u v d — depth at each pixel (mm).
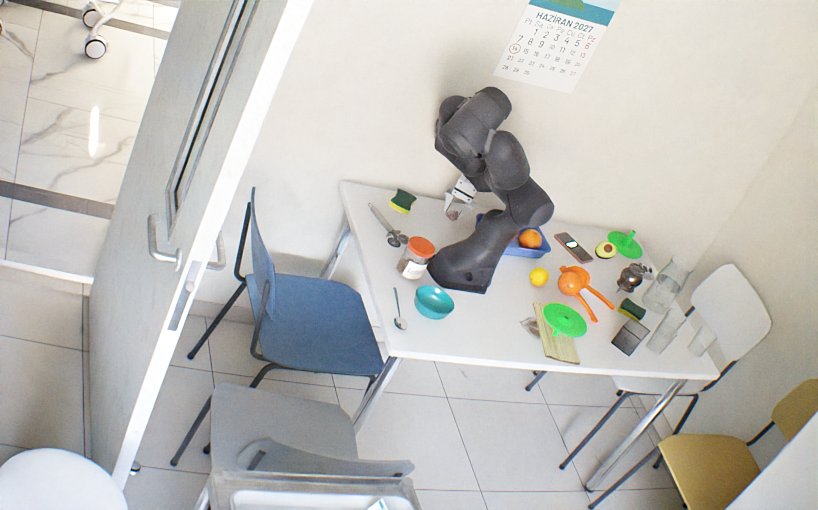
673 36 3202
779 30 3311
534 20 3026
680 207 3662
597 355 2864
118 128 4102
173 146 2322
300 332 2858
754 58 3350
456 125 2590
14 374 2731
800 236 3394
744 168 3643
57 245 3322
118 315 2569
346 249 3347
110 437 2379
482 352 2667
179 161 2228
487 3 2954
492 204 3400
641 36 3167
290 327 2857
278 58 1748
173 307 2008
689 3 3145
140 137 2809
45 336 2929
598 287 3204
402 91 3049
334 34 2880
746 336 3362
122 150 3982
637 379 3309
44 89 4097
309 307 2976
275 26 1728
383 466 2073
